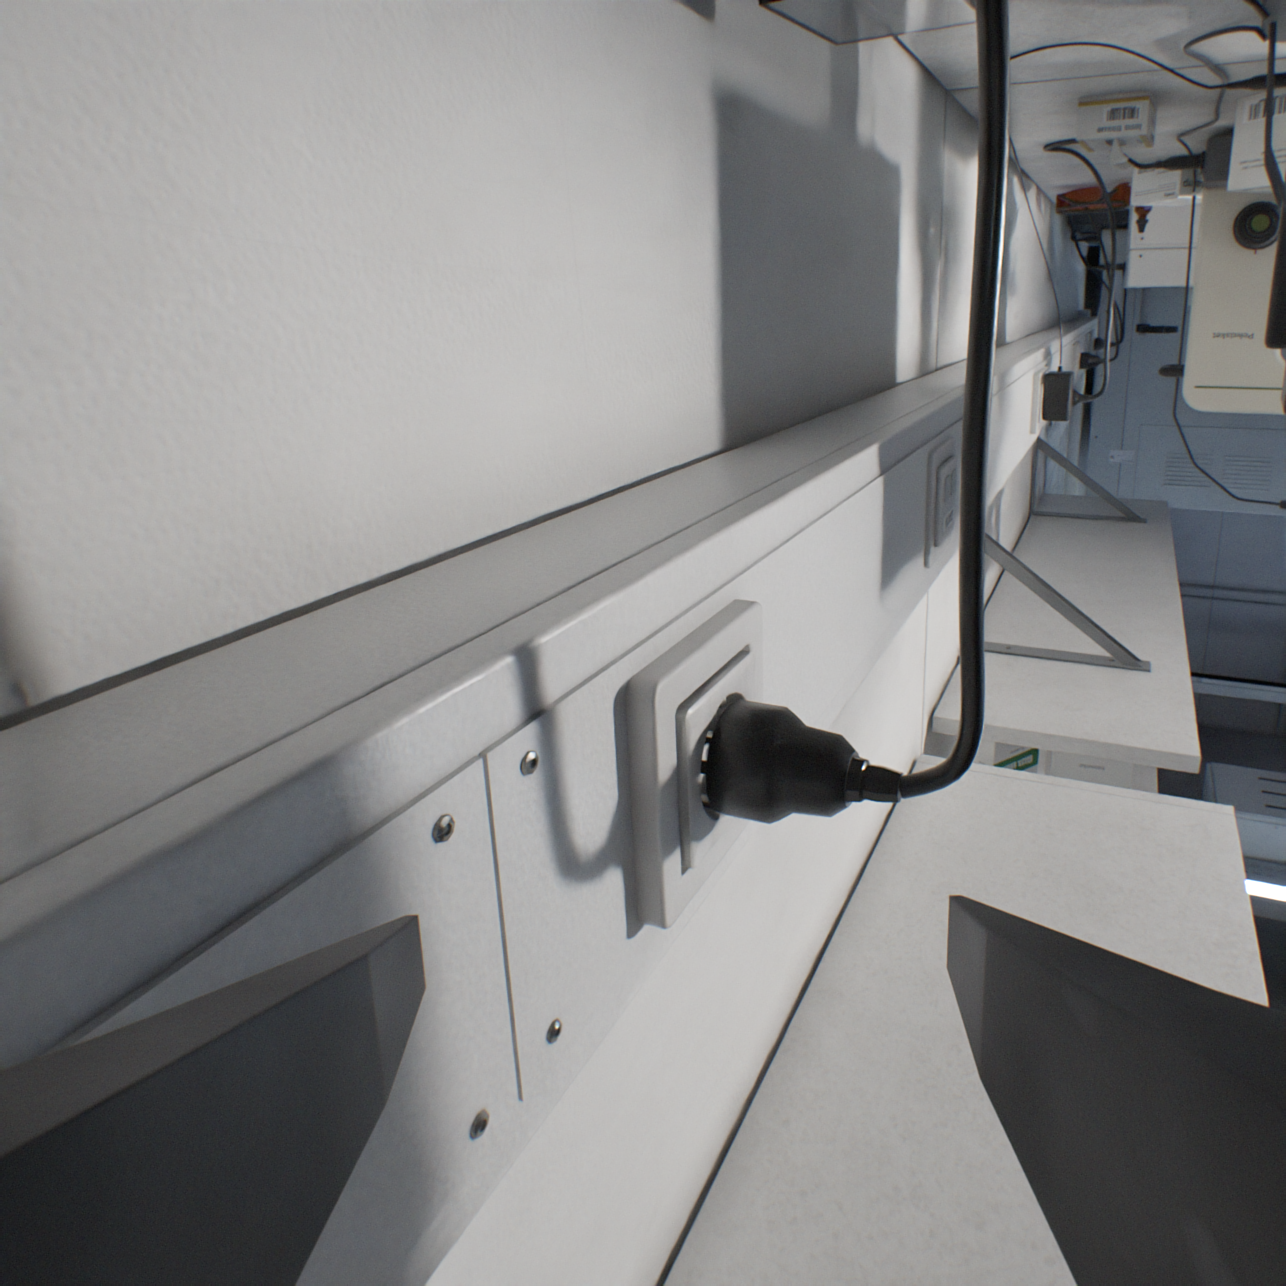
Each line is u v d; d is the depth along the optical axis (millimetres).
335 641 213
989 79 197
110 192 186
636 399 394
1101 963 83
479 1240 338
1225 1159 60
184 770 154
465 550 299
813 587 401
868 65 664
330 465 245
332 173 237
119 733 168
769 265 521
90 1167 59
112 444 191
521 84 304
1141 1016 70
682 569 283
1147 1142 69
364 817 168
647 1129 468
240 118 211
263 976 86
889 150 736
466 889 194
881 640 538
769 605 352
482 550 290
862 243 688
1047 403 1225
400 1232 183
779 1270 499
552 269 330
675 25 397
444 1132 194
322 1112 85
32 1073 65
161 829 137
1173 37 718
